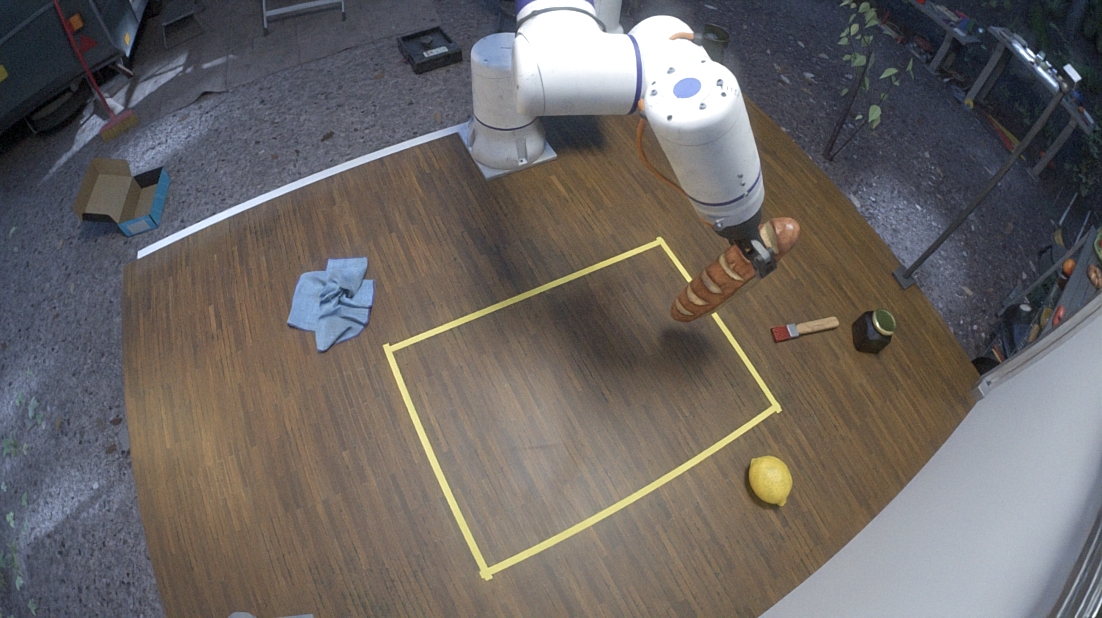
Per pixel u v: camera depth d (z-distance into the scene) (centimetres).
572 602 73.0
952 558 42.6
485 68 97.6
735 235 61.3
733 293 76.7
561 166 122.7
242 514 76.2
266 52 271.3
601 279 106.0
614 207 116.6
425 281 103.8
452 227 111.4
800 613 61.3
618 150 126.9
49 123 219.0
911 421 90.6
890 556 57.9
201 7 316.8
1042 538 28.8
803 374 96.2
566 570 75.9
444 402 90.6
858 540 74.7
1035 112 315.0
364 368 93.1
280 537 75.0
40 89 189.9
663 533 79.6
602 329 99.9
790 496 82.8
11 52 153.5
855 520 79.8
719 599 73.2
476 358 95.5
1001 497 44.9
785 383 95.0
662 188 120.7
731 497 82.9
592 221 114.0
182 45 284.1
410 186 117.3
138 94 254.1
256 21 295.4
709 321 101.9
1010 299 195.2
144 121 238.2
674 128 44.6
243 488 78.8
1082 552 17.6
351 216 112.0
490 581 74.4
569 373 94.8
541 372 94.6
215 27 294.7
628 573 75.8
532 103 53.5
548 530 79.5
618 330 100.0
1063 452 38.1
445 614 70.9
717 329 101.0
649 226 114.2
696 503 82.4
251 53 271.5
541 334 98.8
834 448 87.7
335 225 110.5
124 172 196.3
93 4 175.1
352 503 79.6
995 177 75.6
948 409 91.9
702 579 75.2
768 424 90.4
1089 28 238.0
